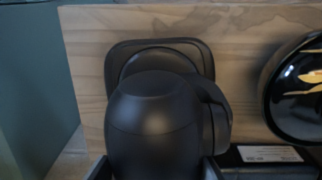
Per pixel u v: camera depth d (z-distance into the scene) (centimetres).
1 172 35.7
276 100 18.5
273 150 28.3
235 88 26.7
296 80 17.1
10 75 33.1
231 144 29.9
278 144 29.4
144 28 23.8
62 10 23.3
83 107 29.0
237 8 22.5
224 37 23.9
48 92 44.1
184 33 23.9
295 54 17.3
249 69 25.5
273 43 24.0
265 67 20.0
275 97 18.5
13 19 33.7
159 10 22.9
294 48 16.9
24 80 36.5
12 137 33.6
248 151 28.3
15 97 34.3
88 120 30.0
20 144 35.5
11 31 33.2
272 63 18.7
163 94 12.1
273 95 18.6
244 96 27.2
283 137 21.4
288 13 22.5
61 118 49.7
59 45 48.5
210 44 24.3
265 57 24.8
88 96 28.2
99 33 24.3
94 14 23.4
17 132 34.8
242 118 28.7
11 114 33.4
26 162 37.0
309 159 26.7
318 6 22.1
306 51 16.8
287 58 17.7
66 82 52.1
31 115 38.5
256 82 26.3
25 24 36.5
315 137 19.0
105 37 24.5
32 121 38.8
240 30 23.5
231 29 23.5
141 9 22.9
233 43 24.2
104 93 27.9
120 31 24.1
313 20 22.7
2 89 31.5
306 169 25.6
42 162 41.9
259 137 30.1
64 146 51.2
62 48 49.9
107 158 15.3
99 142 31.7
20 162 35.5
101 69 26.3
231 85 26.6
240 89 26.8
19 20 35.0
